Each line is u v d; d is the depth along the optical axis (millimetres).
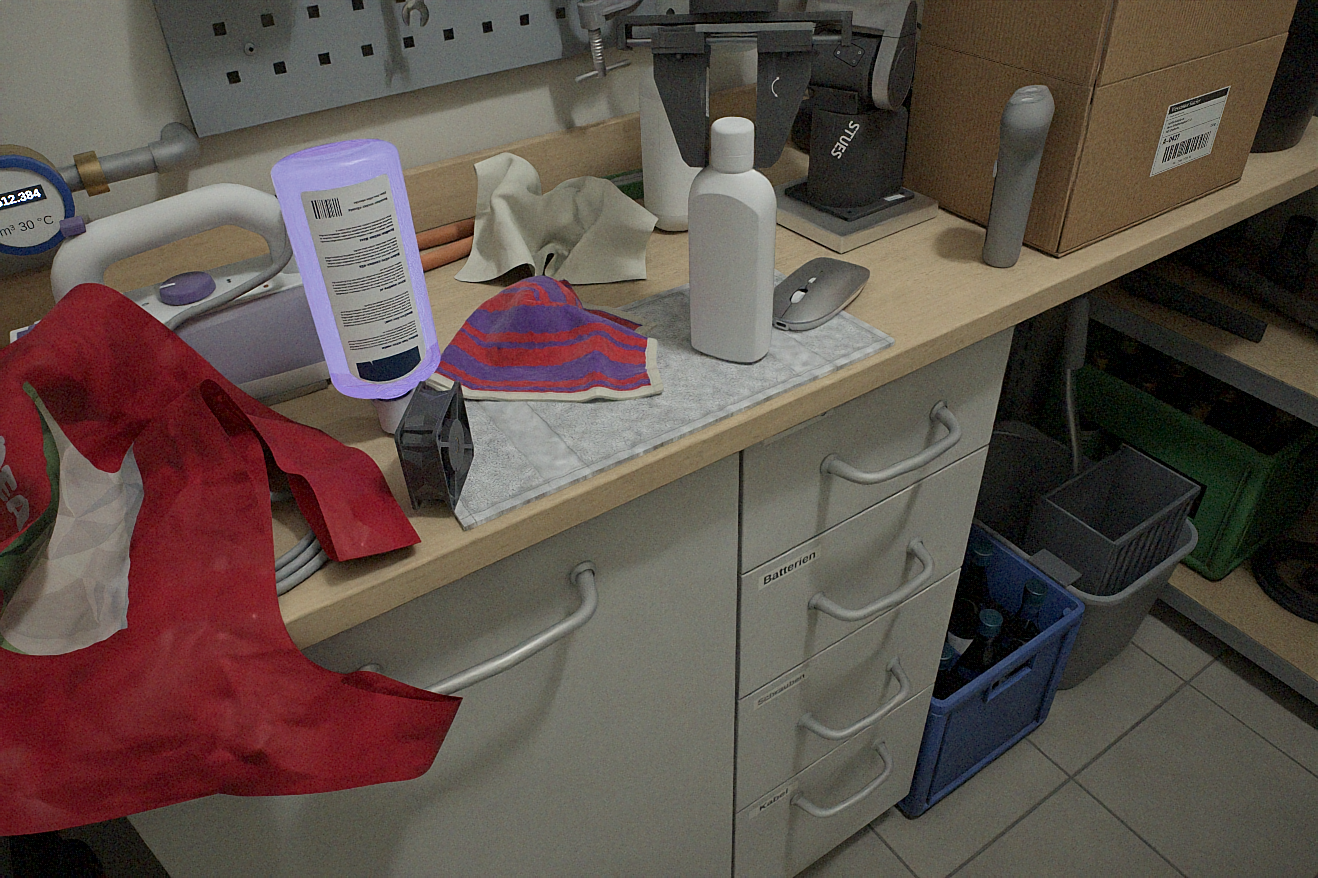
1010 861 1259
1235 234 1551
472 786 707
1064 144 750
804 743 998
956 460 882
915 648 1037
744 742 919
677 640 764
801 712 957
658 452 604
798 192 887
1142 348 1770
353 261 538
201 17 703
